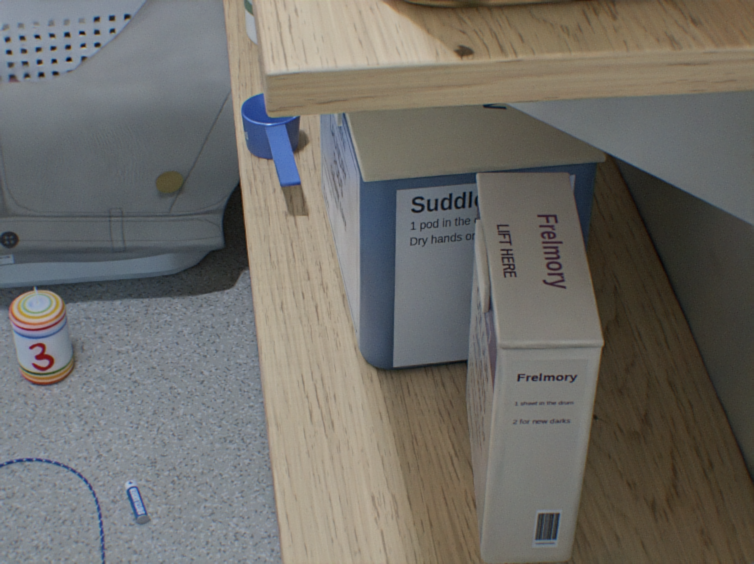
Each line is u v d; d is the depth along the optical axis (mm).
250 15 1124
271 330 885
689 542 756
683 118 647
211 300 1457
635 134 650
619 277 922
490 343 696
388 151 785
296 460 804
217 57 1334
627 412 831
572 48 544
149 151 1325
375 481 792
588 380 671
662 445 810
